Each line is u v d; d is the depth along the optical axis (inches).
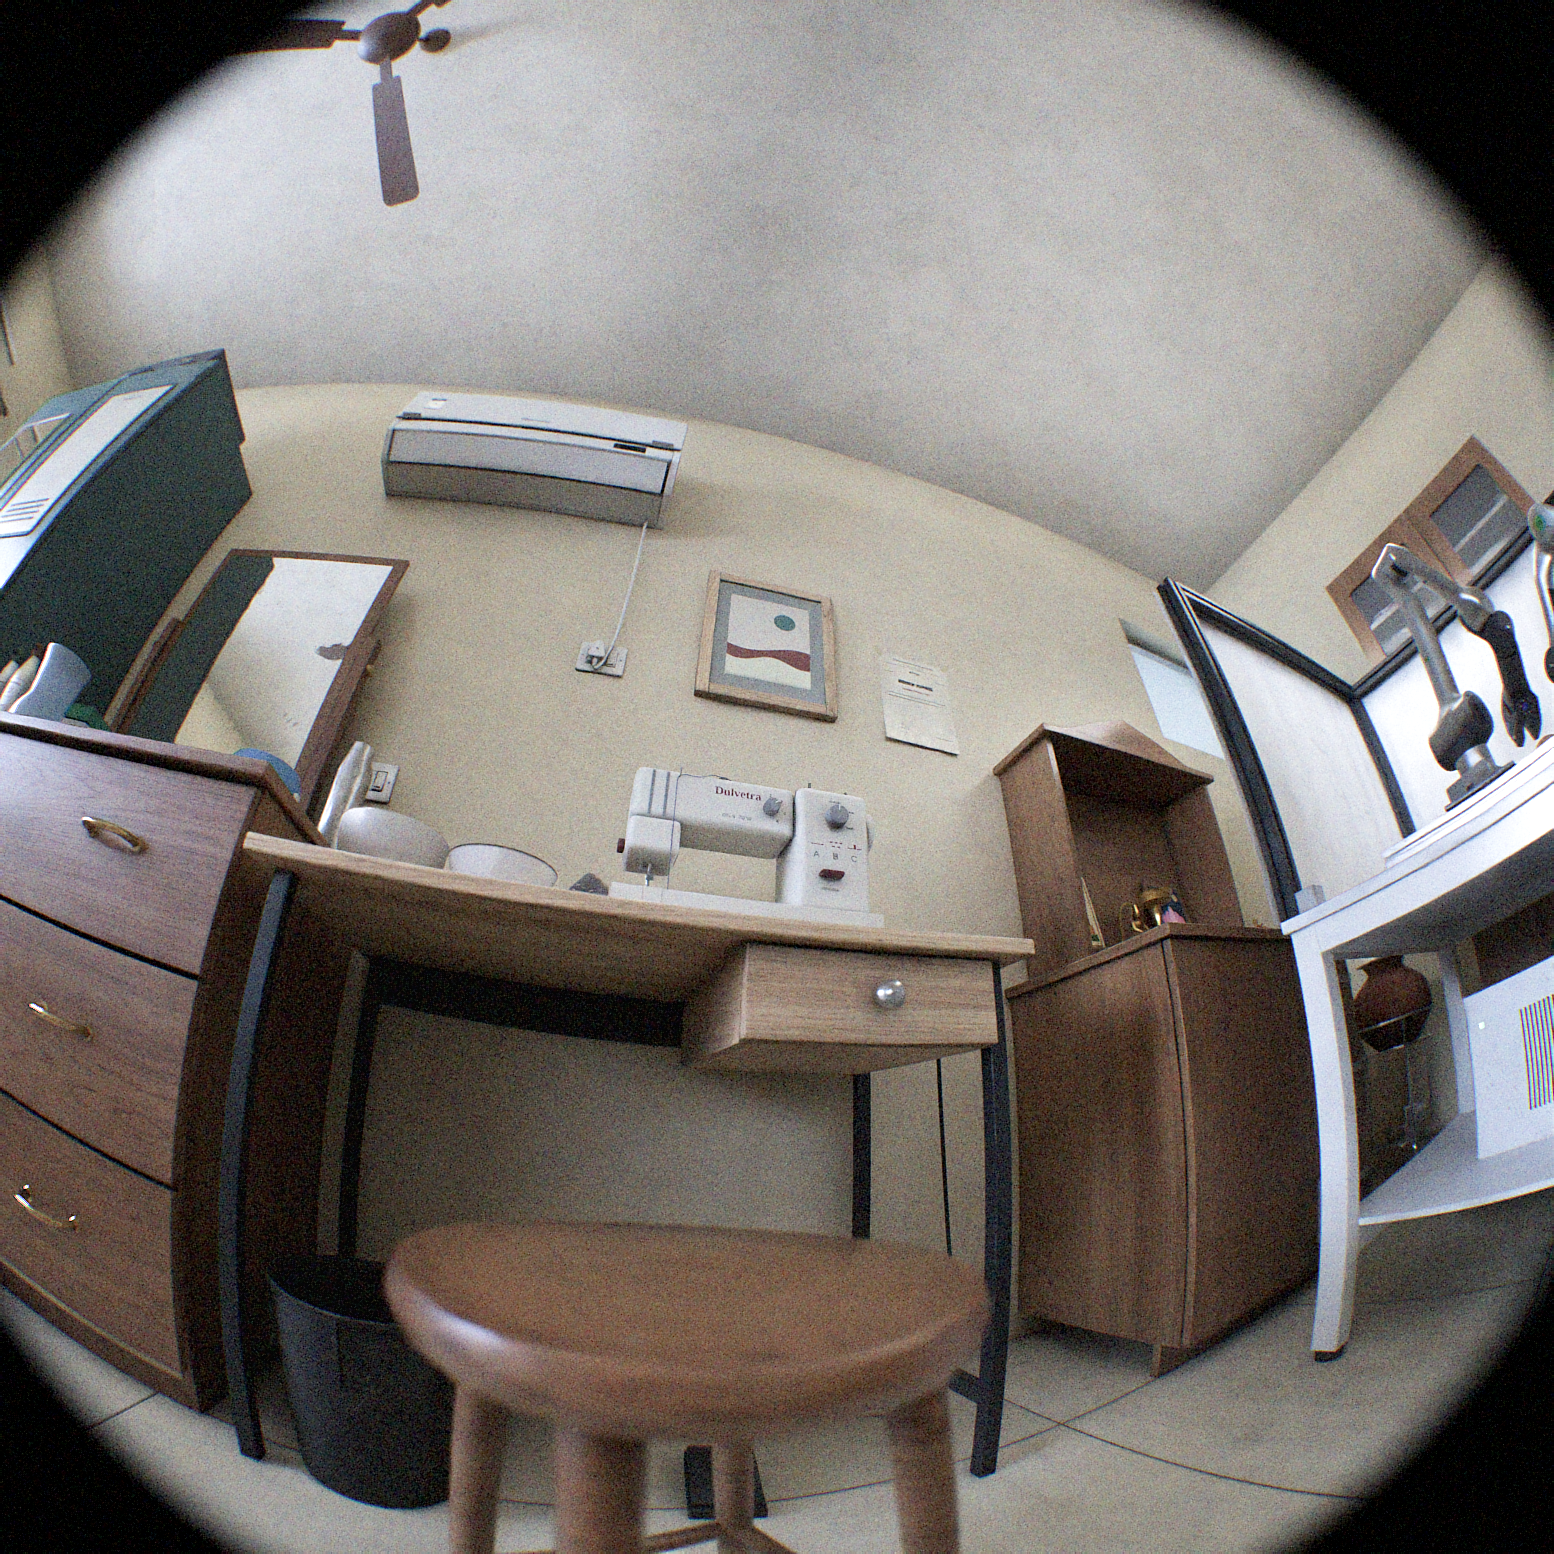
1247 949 36.46
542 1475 15.94
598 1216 33.95
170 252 33.67
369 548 53.06
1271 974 36.22
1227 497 79.94
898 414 77.73
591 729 50.75
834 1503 15.54
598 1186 34.95
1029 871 54.08
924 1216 39.22
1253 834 33.51
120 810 19.67
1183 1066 30.67
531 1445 18.64
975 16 23.21
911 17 24.99
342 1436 10.89
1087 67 25.95
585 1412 4.68
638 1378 5.01
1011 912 54.14
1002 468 84.09
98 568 30.19
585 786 48.23
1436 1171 18.56
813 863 35.67
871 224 52.27
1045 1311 33.59
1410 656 42.39
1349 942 25.29
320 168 33.92
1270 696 43.35
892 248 55.03
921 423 78.72
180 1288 12.02
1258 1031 33.31
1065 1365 27.82
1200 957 34.57
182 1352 10.08
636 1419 4.66
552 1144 35.45
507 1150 34.36
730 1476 10.19
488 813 44.82
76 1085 13.49
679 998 39.24
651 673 55.14
